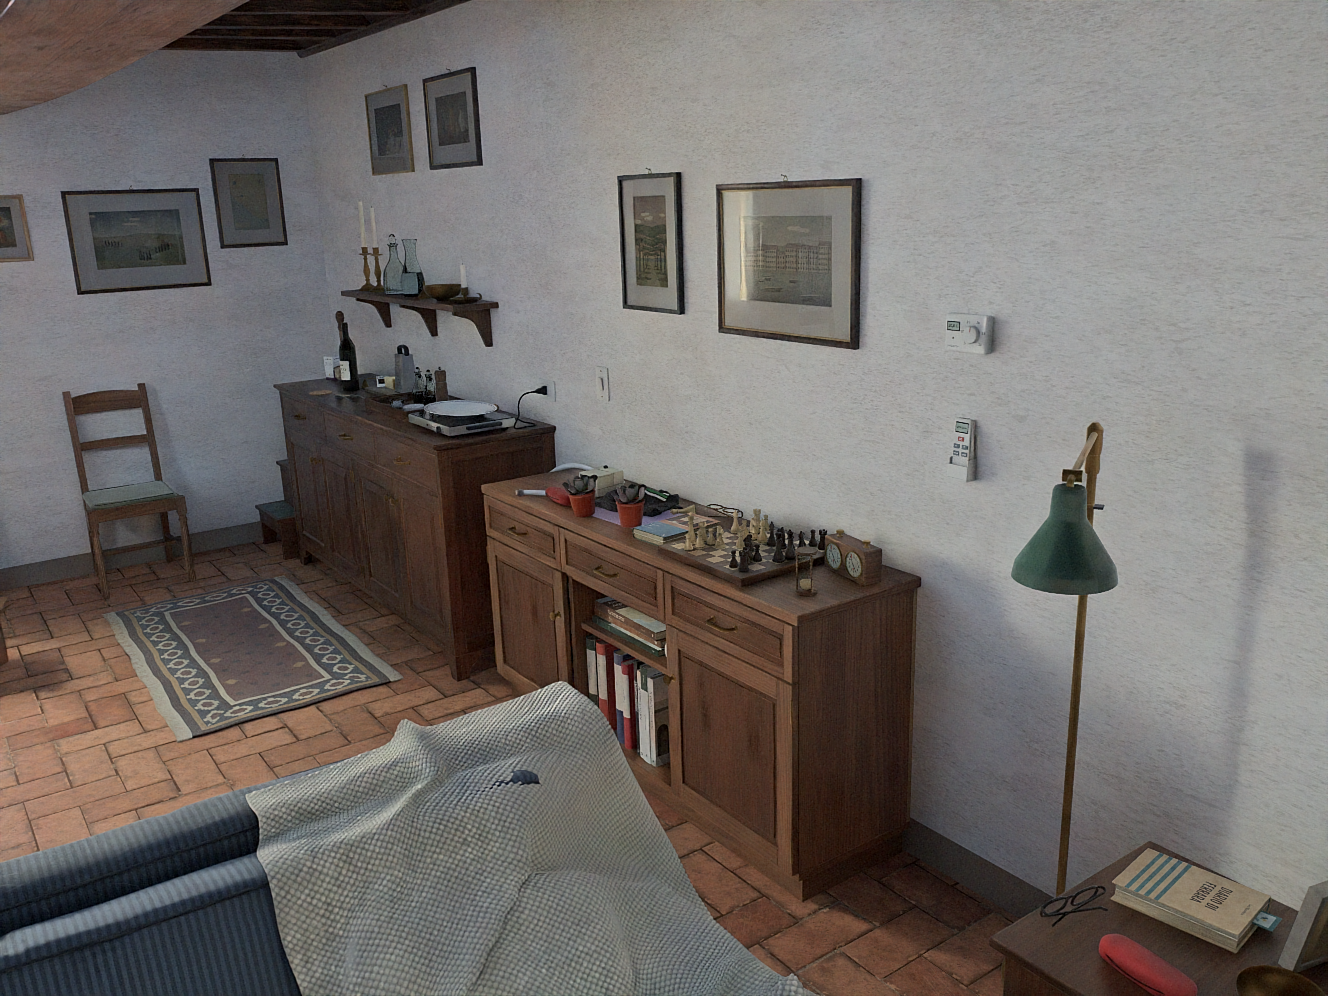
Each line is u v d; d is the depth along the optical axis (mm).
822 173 2827
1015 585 2561
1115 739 2413
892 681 2832
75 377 5386
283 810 1763
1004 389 2487
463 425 4038
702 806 3044
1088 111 2198
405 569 4442
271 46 5523
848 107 2714
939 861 2930
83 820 3311
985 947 2635
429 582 4257
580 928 1736
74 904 1613
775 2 2852
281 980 1610
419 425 4287
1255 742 2150
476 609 4191
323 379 5522
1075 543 1808
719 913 2796
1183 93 2037
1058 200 2289
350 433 4687
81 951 1491
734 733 2859
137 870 1666
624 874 1980
